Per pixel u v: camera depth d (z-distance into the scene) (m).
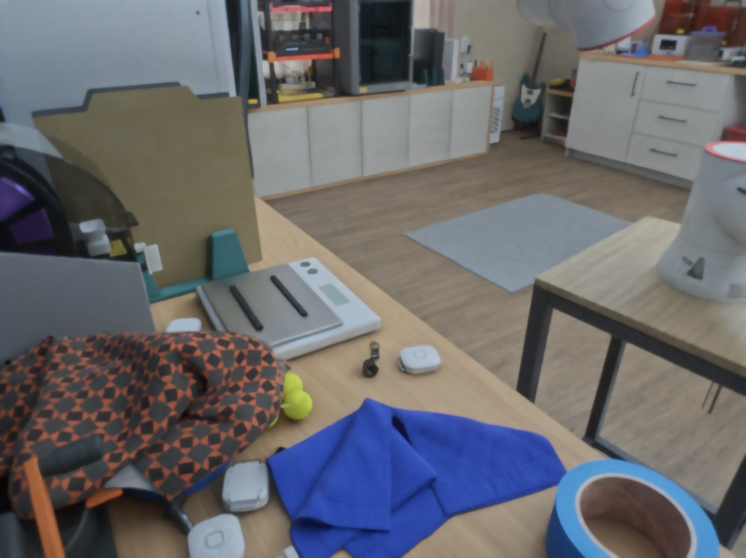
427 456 0.480
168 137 0.689
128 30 0.850
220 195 0.758
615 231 2.876
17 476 0.385
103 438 0.421
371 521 0.418
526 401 0.554
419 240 2.778
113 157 0.661
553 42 4.696
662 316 0.741
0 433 0.465
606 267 0.877
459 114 3.963
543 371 1.808
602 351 1.908
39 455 0.398
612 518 0.428
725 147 0.762
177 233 0.743
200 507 0.439
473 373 0.596
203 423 0.446
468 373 0.596
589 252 0.929
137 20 0.851
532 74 4.750
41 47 0.795
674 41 3.561
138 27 0.856
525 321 2.088
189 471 0.414
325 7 3.089
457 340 1.974
